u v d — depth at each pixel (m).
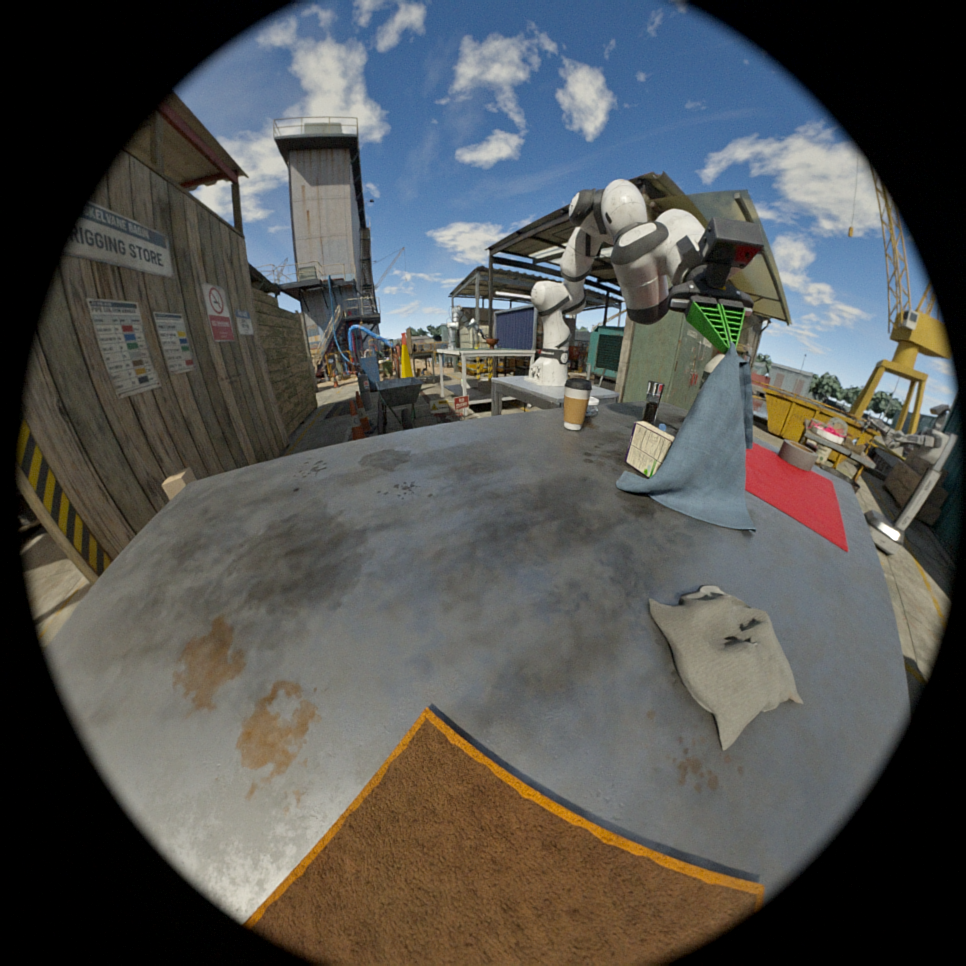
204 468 1.149
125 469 0.541
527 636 0.160
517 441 0.471
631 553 0.224
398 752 0.093
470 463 0.390
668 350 1.766
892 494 1.484
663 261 0.287
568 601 0.184
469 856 0.056
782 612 0.137
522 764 0.094
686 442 0.247
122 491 0.516
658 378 1.933
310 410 4.012
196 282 0.964
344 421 3.559
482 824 0.068
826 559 0.170
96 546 0.353
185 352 0.956
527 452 0.428
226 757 0.065
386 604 0.179
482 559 0.224
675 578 0.192
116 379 0.474
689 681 0.110
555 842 0.060
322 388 7.091
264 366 2.162
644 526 0.258
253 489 0.315
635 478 0.349
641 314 0.388
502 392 1.031
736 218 1.073
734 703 0.087
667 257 0.273
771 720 0.078
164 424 0.808
